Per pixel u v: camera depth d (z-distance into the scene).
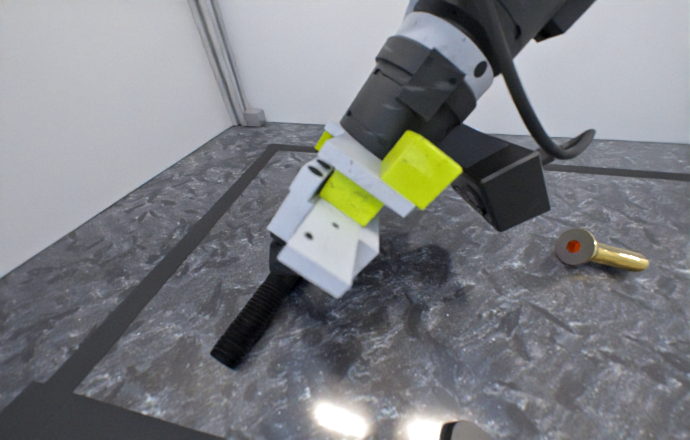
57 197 0.200
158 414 0.112
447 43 0.090
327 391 0.118
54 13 0.187
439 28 0.090
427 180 0.075
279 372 0.125
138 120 0.260
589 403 0.113
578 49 0.287
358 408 0.113
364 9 0.298
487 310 0.150
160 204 0.242
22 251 0.184
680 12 0.251
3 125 0.168
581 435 0.104
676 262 0.176
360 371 0.125
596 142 0.345
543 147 0.089
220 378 0.123
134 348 0.135
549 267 0.174
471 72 0.095
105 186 0.235
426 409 0.112
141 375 0.125
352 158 0.077
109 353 0.133
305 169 0.072
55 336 0.141
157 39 0.271
